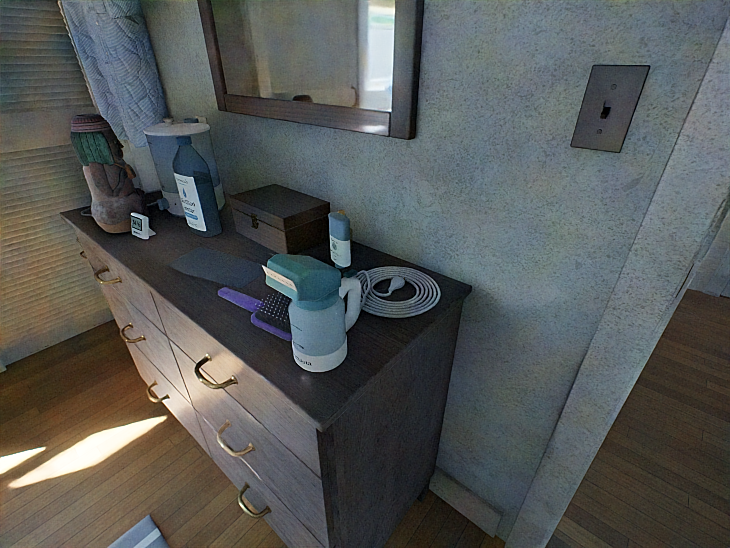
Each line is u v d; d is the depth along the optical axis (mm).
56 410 1508
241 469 980
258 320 664
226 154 1253
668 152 507
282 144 1039
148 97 1310
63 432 1420
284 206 904
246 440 828
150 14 1213
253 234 963
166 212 1151
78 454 1342
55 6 1451
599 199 584
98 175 919
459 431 1036
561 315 703
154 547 1084
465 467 1083
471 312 840
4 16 1365
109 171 933
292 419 590
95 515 1164
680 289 558
